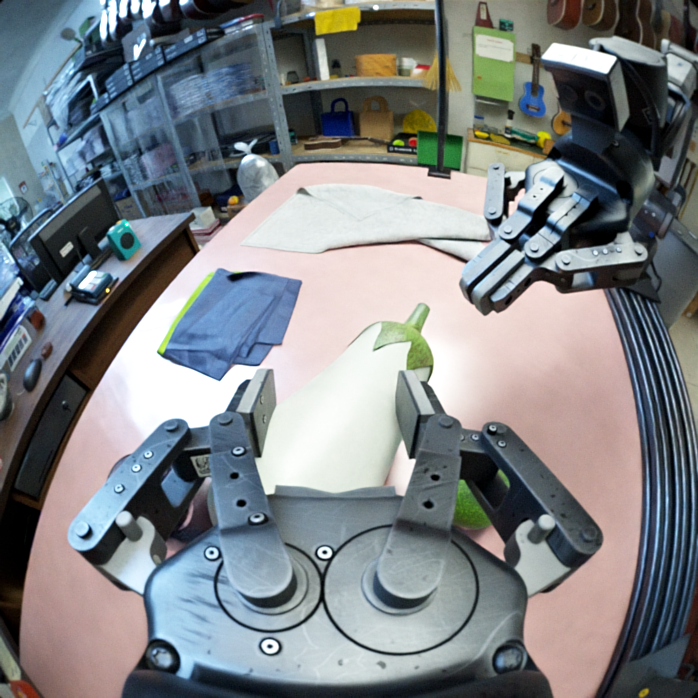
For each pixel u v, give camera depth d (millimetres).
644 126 73
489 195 155
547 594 150
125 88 1062
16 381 450
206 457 86
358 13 692
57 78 1094
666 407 200
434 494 60
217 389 316
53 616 109
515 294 139
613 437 225
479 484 90
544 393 273
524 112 1119
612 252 101
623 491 186
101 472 254
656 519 134
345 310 369
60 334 528
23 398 410
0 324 772
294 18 764
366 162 1937
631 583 119
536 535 53
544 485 63
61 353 482
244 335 345
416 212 501
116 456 268
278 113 1300
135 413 303
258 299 376
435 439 85
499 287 138
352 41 1144
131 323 716
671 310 885
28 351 517
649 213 234
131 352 366
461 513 161
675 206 183
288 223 519
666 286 852
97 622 132
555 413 257
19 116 1394
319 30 790
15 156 1931
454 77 863
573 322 325
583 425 242
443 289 377
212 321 358
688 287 730
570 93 77
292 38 1172
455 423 93
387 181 611
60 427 484
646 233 258
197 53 950
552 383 278
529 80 987
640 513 163
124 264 666
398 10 743
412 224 470
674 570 85
